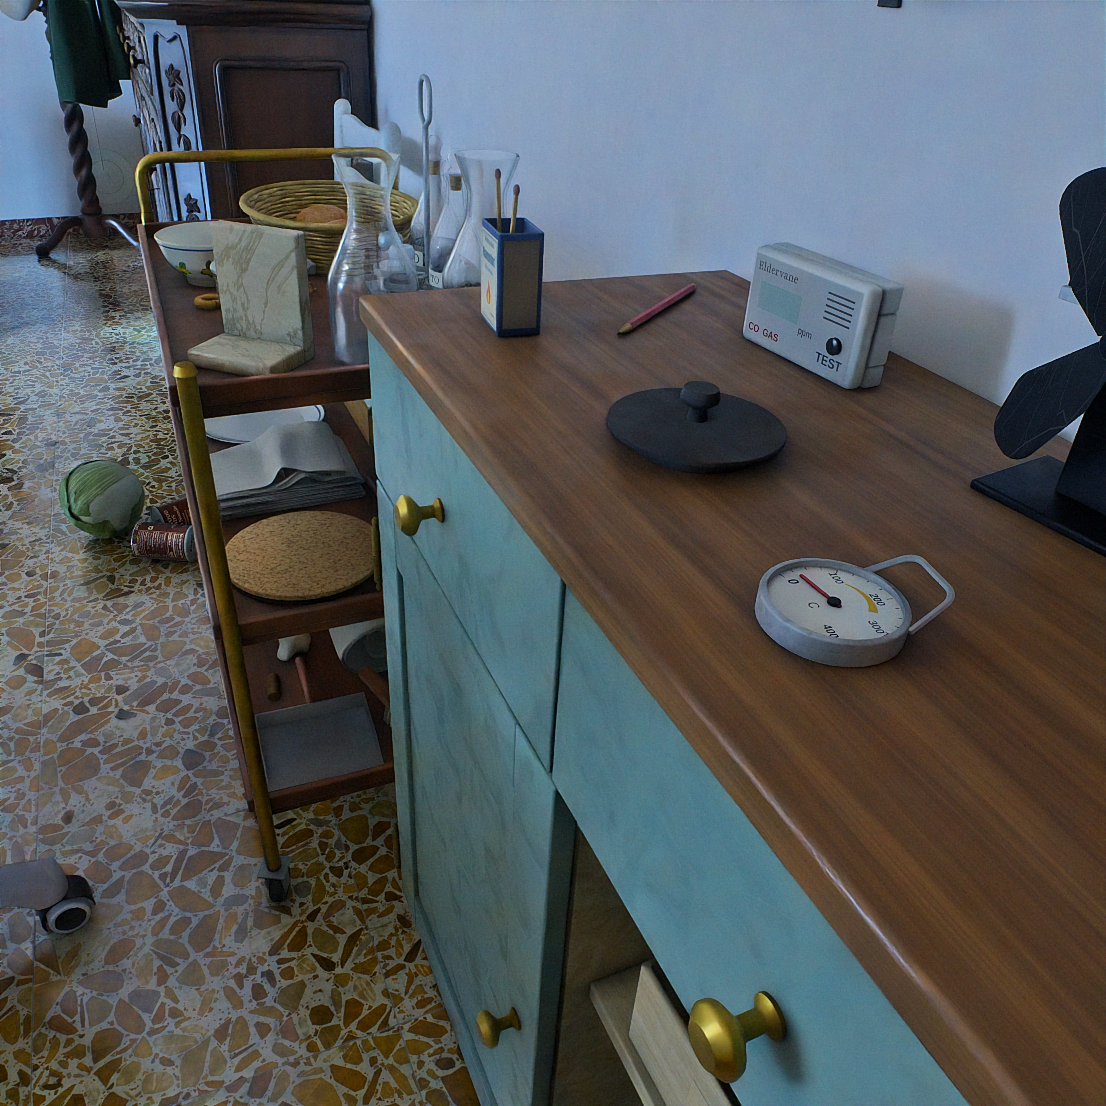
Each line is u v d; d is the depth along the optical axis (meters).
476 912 0.793
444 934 0.959
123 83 3.795
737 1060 0.309
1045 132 0.558
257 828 1.286
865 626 0.368
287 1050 1.020
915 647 0.373
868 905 0.265
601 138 1.079
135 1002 1.055
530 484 0.475
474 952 0.833
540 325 0.695
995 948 0.254
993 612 0.398
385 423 0.746
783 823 0.295
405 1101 0.980
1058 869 0.279
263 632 0.974
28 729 1.421
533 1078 0.694
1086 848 0.286
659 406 0.531
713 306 0.763
